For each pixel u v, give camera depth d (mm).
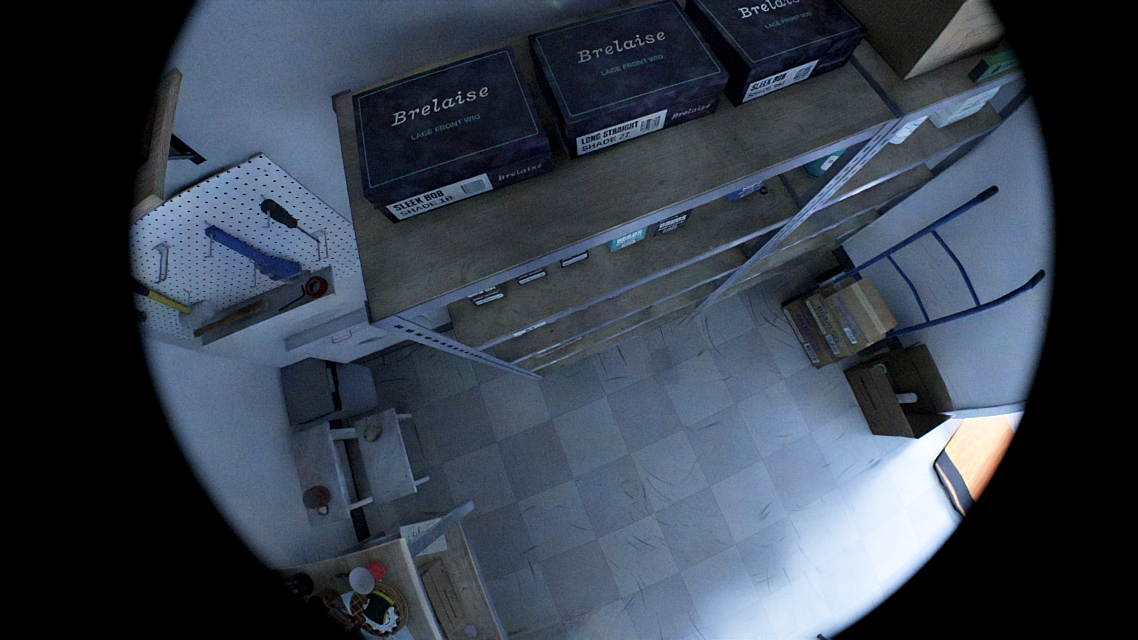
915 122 1021
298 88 657
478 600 1533
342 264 1174
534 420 2044
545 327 1333
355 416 2049
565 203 612
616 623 1681
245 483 1253
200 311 979
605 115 570
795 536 1806
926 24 607
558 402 2076
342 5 570
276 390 1660
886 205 1844
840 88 693
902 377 1995
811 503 1862
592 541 1827
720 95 628
